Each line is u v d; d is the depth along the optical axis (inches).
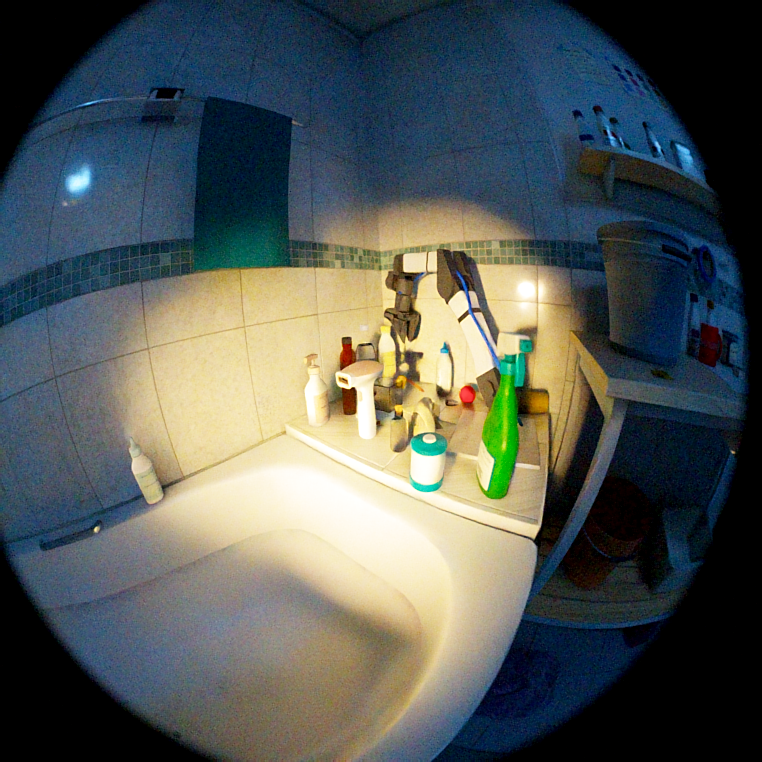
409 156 31.01
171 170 14.33
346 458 21.88
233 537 19.76
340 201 30.91
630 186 11.43
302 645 15.78
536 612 12.94
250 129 16.43
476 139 23.78
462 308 22.95
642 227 6.90
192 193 16.65
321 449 24.23
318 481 20.77
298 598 21.21
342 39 23.32
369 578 17.71
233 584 18.96
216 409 21.81
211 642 13.40
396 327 34.81
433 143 27.93
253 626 17.14
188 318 18.84
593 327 20.54
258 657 13.41
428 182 30.53
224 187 16.61
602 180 14.39
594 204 16.36
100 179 9.05
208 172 14.93
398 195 34.25
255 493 21.09
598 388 12.82
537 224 22.60
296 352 28.78
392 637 14.56
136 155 11.03
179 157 14.45
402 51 23.40
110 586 8.51
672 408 5.59
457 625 7.49
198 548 17.04
